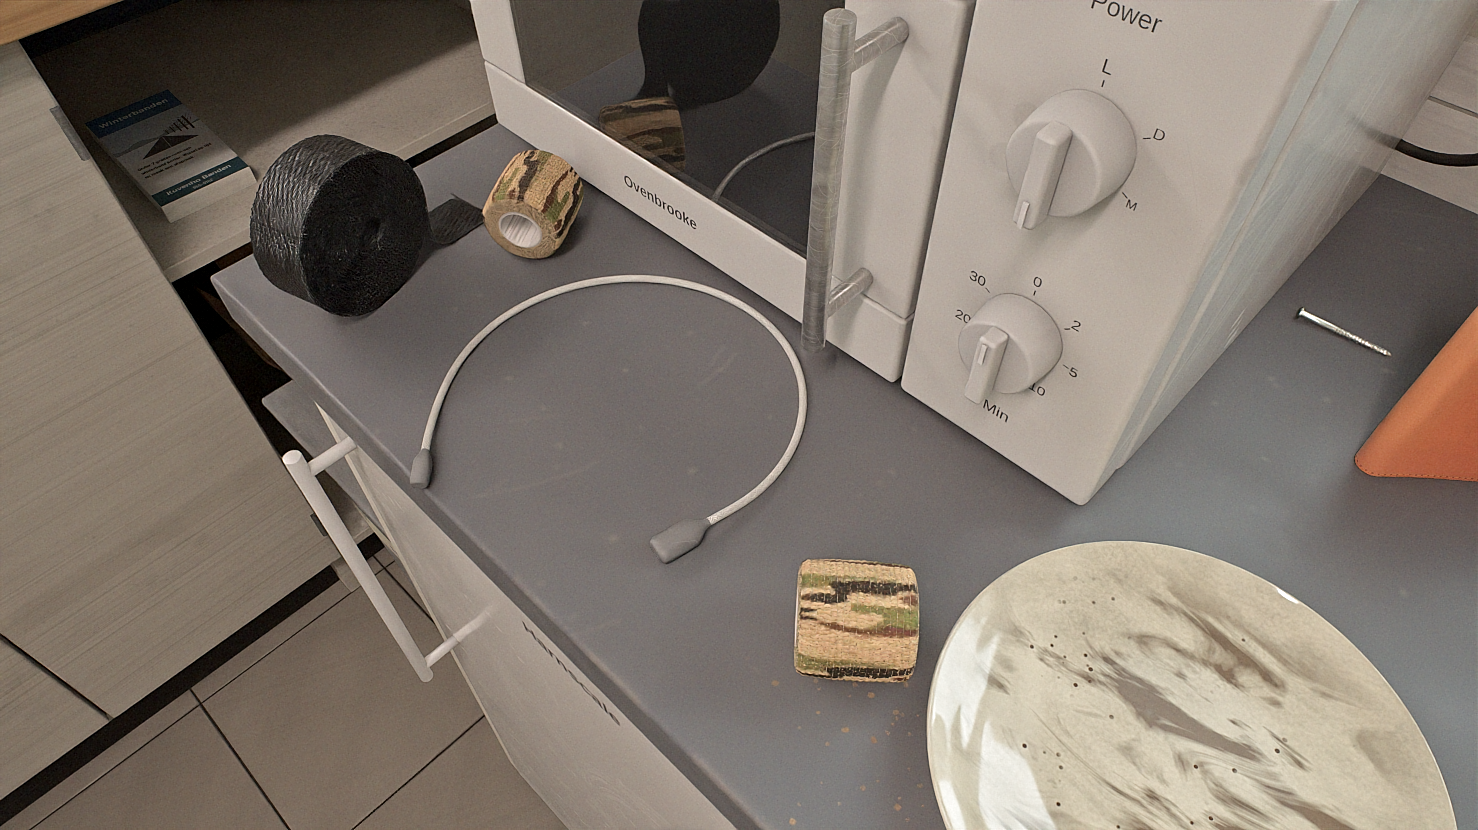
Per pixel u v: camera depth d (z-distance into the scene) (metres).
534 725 0.837
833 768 0.397
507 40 0.587
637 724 0.439
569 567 0.458
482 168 0.653
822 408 0.518
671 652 0.430
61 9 0.741
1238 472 0.489
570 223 0.589
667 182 0.551
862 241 0.459
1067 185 0.331
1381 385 0.524
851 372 0.534
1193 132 0.311
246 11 1.302
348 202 0.518
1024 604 0.428
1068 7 0.317
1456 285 0.572
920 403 0.519
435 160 0.659
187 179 1.037
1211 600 0.430
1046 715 0.404
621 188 0.591
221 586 1.234
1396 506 0.475
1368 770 0.384
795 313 0.534
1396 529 0.467
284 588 1.322
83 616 1.103
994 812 0.376
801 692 0.418
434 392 0.528
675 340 0.551
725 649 0.431
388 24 1.277
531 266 0.591
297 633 1.421
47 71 1.213
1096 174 0.321
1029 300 0.402
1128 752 0.394
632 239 0.606
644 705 0.415
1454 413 0.446
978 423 0.475
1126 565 0.437
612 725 0.570
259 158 1.095
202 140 1.081
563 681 0.603
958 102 0.372
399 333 0.556
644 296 0.573
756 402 0.521
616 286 0.579
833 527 0.471
